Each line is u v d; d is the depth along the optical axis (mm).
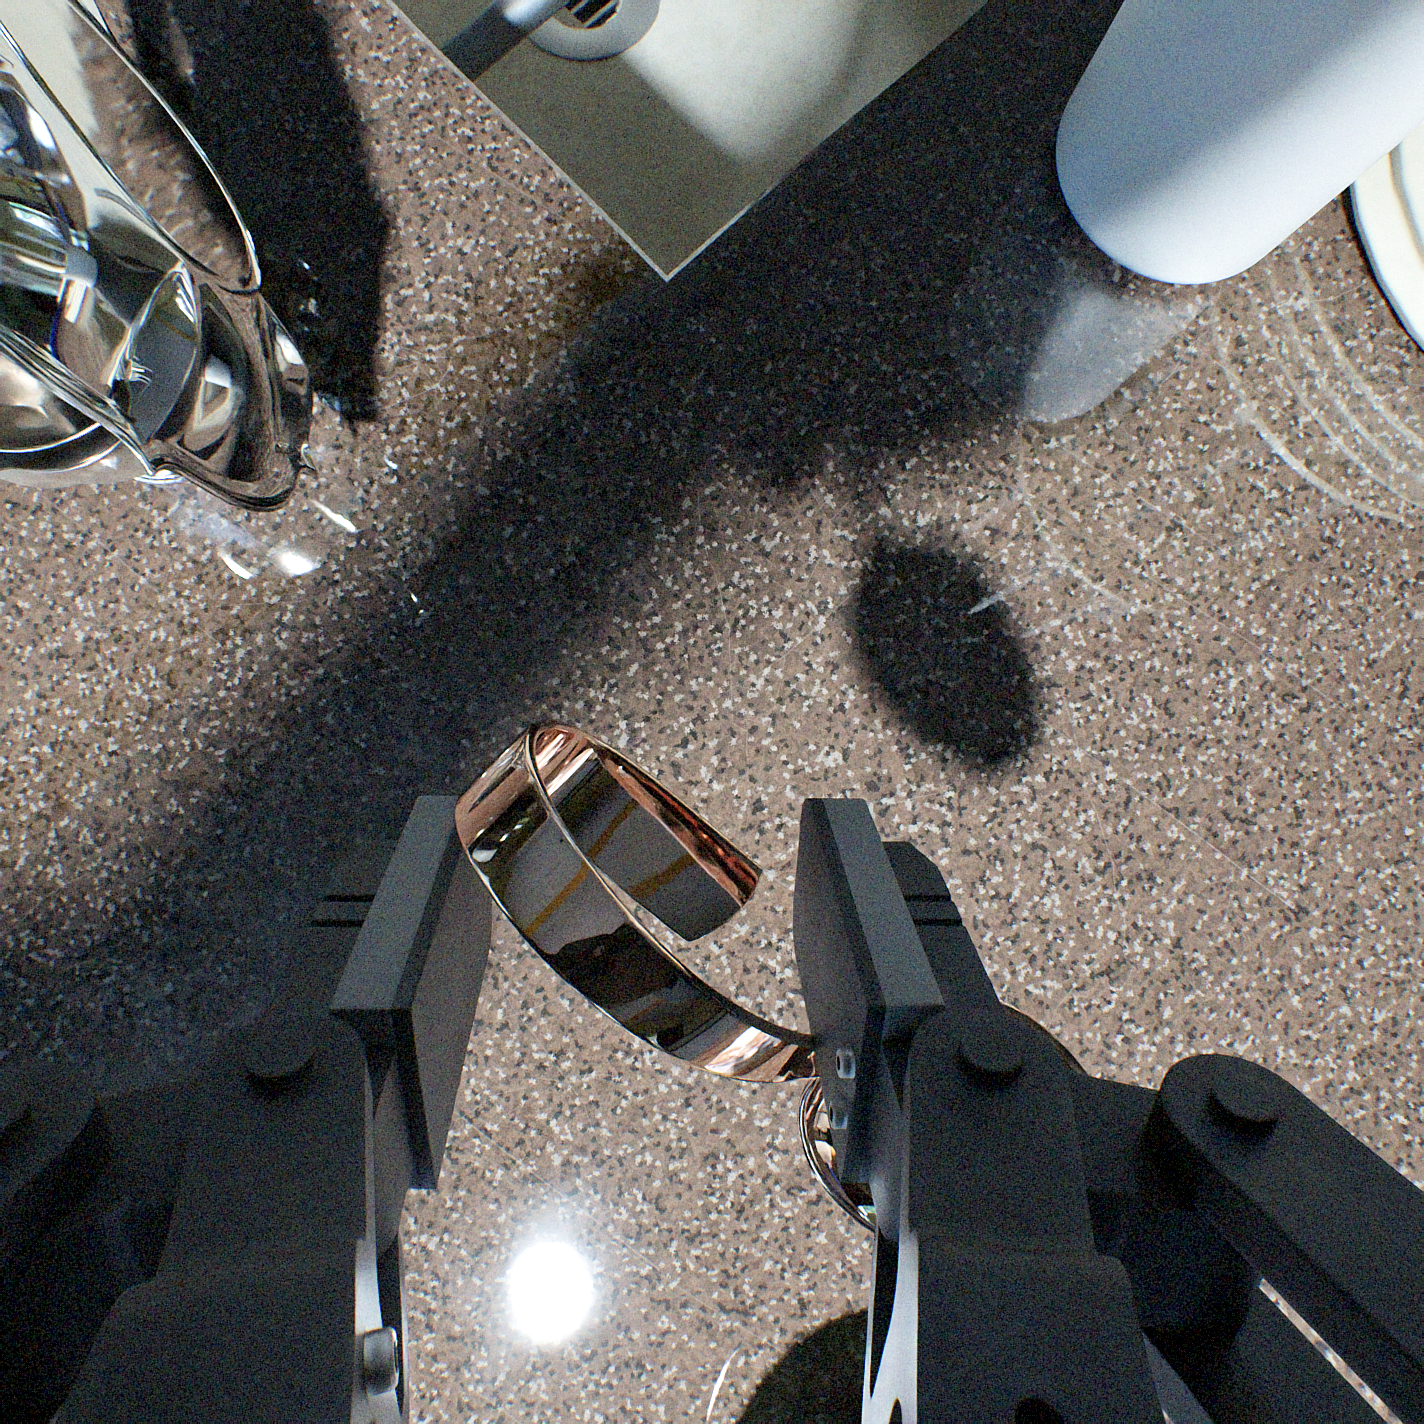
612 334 262
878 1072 83
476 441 259
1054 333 265
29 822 252
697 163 488
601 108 489
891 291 264
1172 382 266
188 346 170
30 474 198
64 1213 64
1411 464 267
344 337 260
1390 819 262
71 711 253
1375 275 262
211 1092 67
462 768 256
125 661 254
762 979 255
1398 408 267
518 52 489
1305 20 177
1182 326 266
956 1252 54
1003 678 261
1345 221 269
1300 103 189
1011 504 263
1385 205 253
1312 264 269
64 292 151
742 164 489
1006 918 258
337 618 256
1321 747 262
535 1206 251
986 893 258
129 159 175
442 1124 90
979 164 267
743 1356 251
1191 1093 71
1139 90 212
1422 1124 258
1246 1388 71
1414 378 268
